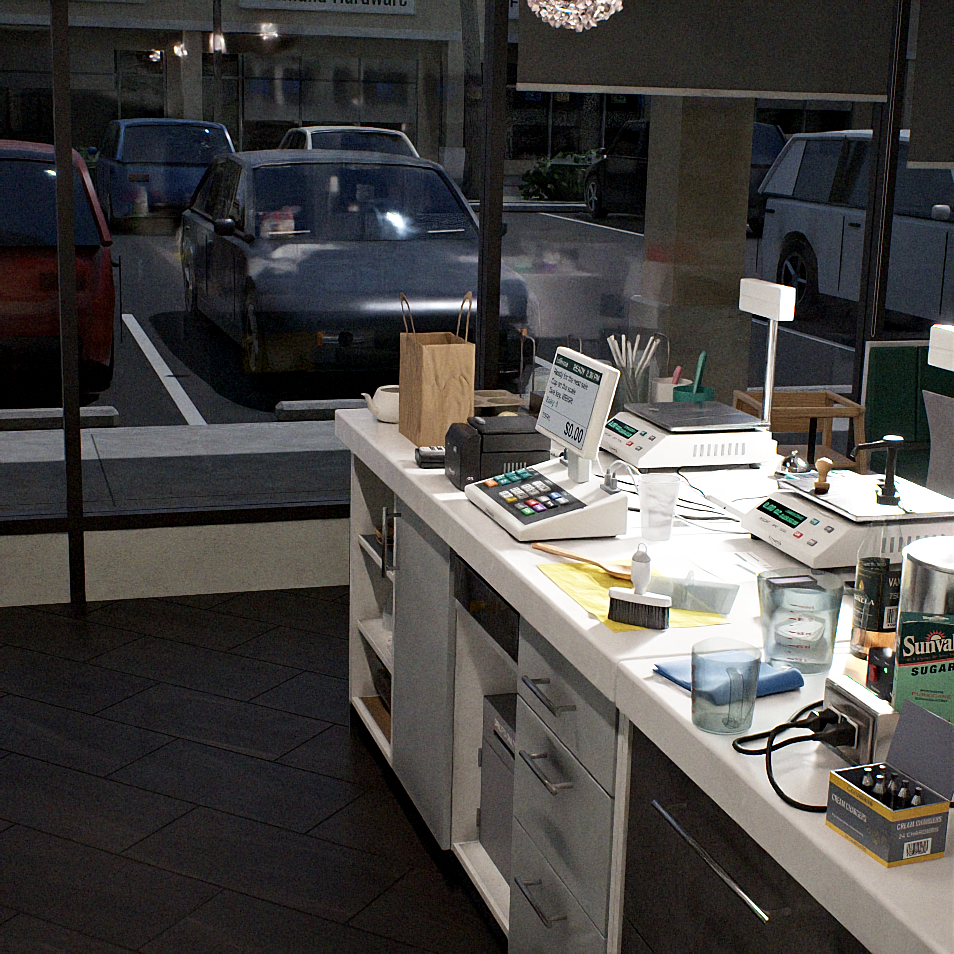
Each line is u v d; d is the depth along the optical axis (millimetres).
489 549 2932
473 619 3169
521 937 2906
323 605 5379
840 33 5669
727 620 2544
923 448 6103
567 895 2655
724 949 2074
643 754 2312
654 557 2894
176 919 3299
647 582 2485
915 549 2163
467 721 3362
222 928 3267
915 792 1762
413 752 3622
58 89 4947
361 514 4130
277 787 3946
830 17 5643
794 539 2869
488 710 3318
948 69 5831
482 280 5554
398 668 3726
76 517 5271
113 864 3526
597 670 2421
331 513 5532
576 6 3344
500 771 3248
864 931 1690
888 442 2309
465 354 3724
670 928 2243
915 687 2026
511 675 3368
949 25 5792
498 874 3283
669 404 3798
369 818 3790
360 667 4228
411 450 3729
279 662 4823
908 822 1718
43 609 5256
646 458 3531
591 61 5420
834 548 2790
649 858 2306
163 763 4069
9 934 3219
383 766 4089
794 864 1836
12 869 3489
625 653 2380
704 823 2118
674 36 5487
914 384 5983
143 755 4115
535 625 2694
